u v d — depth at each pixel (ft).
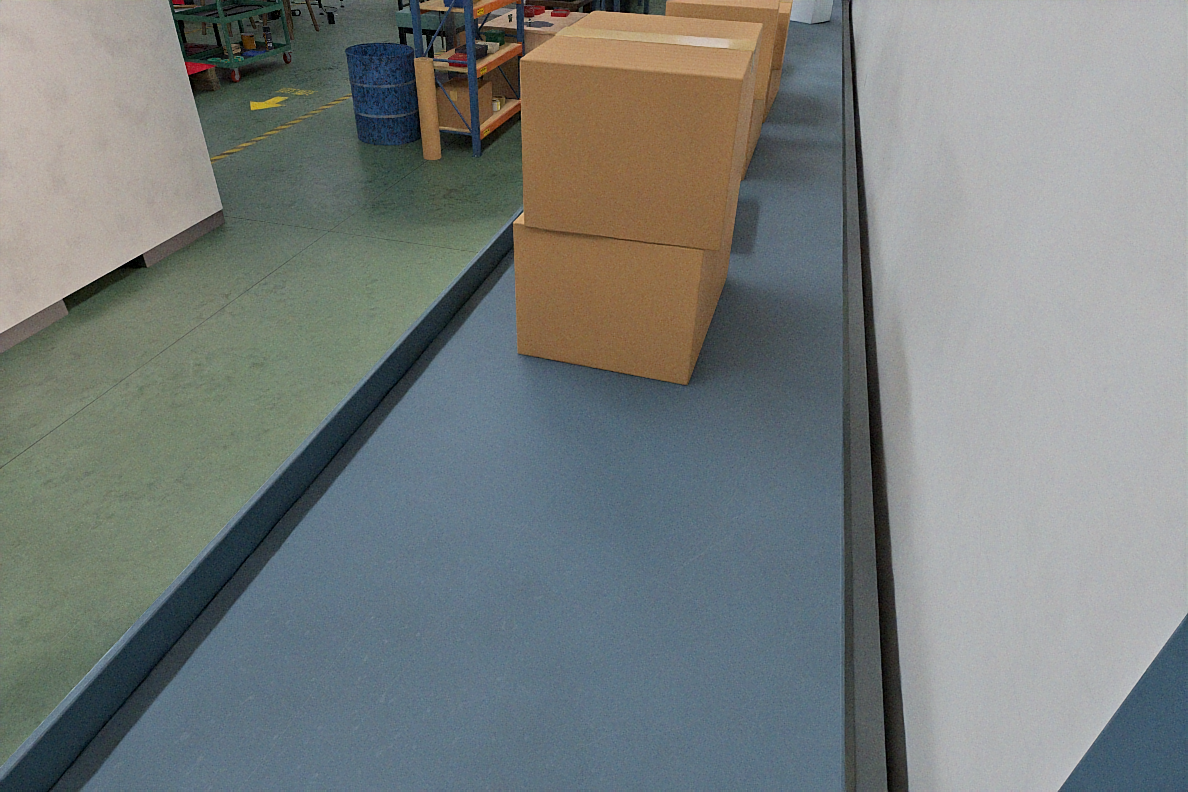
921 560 1.092
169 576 7.193
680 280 1.269
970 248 1.125
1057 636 0.629
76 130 10.635
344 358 10.330
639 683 0.882
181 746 0.804
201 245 13.049
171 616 0.898
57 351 10.245
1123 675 0.522
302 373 10.007
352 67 16.911
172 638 0.906
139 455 8.581
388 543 1.047
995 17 1.222
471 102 16.590
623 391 1.360
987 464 0.879
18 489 8.077
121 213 11.600
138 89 11.515
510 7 25.352
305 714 0.838
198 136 12.837
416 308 11.510
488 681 0.878
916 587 1.093
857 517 1.317
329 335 10.800
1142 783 0.288
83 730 0.797
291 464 1.087
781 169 2.364
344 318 11.199
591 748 0.816
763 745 0.825
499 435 1.247
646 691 0.874
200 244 13.079
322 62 24.167
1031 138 0.929
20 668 6.353
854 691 1.041
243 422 9.127
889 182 2.119
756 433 1.273
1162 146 0.598
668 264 1.259
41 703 6.104
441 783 0.781
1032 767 0.633
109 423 9.030
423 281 12.231
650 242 1.244
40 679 6.276
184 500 8.023
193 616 0.936
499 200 15.154
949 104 1.470
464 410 1.299
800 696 0.875
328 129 18.547
